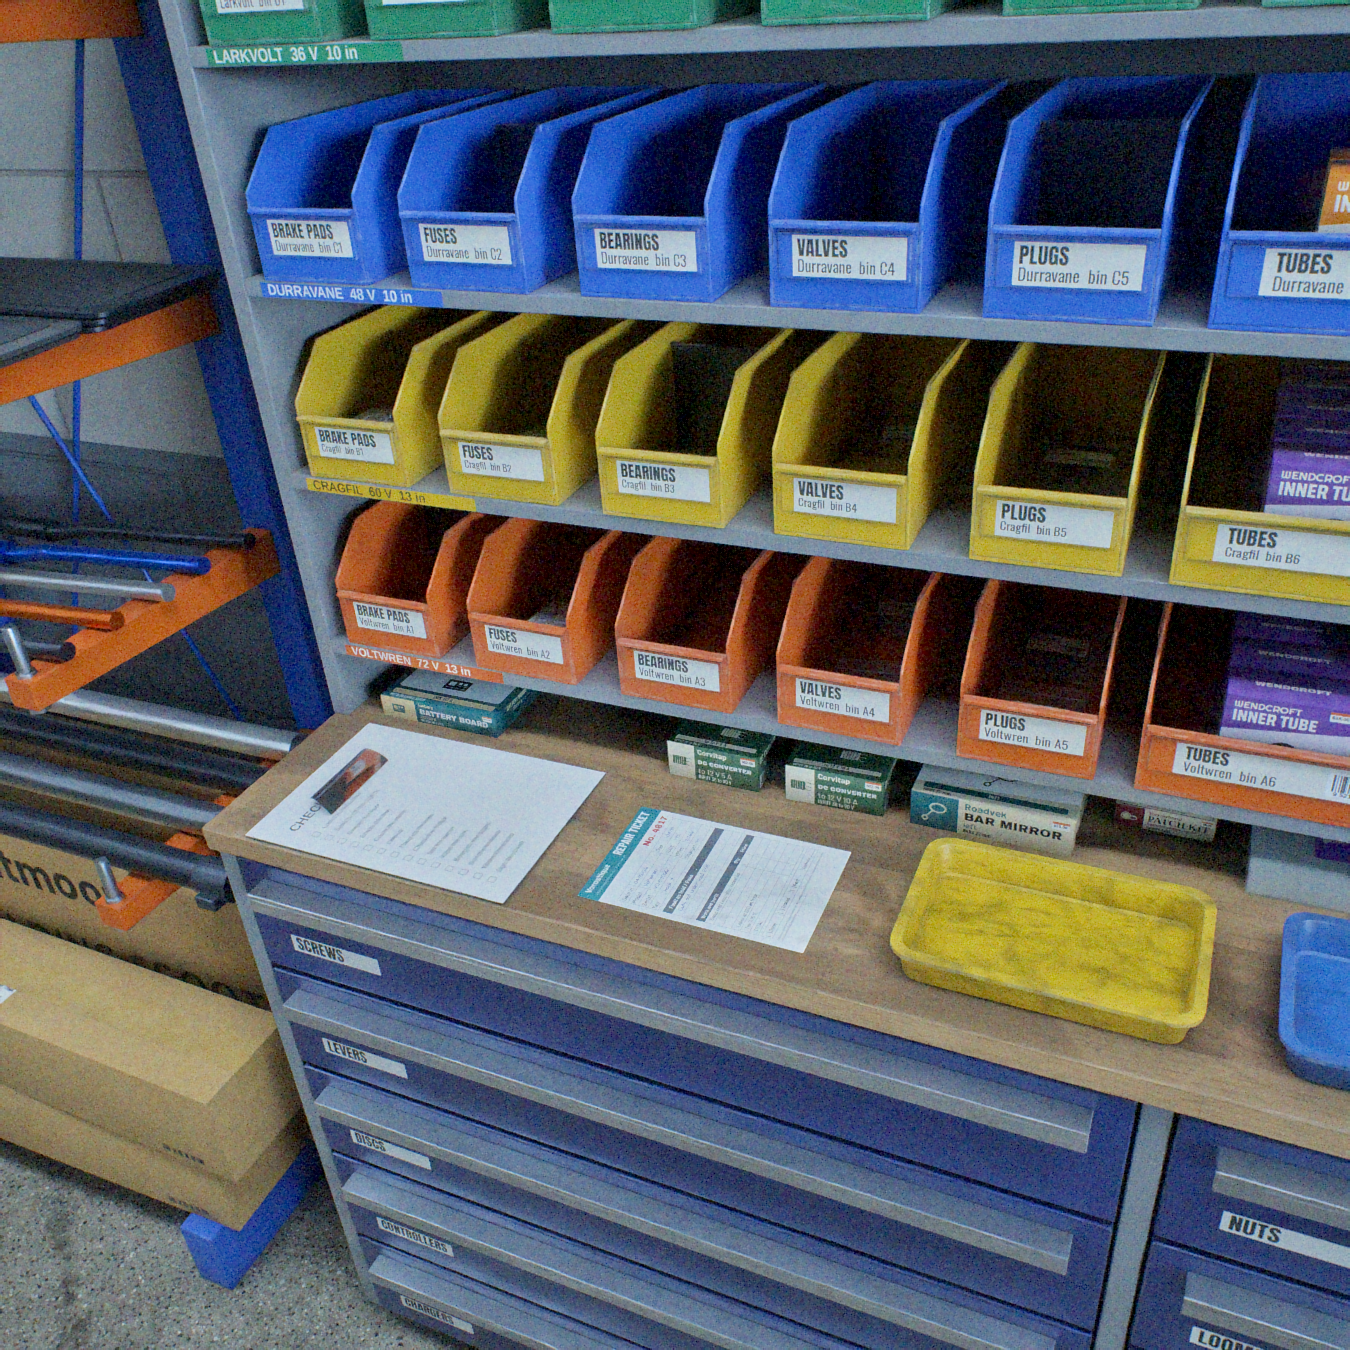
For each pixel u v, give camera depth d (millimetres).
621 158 1057
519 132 1159
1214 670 1199
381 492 1234
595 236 1003
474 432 1154
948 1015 990
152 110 1381
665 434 1231
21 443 1895
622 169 1062
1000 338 915
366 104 1248
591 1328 1486
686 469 1075
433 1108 1380
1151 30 781
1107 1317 1098
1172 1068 932
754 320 985
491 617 1257
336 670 1396
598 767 1309
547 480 1147
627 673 1220
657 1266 1351
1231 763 1008
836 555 1062
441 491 1208
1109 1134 980
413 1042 1285
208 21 1045
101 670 1420
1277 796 1008
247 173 1154
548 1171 1324
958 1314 1162
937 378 1020
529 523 1347
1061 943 1043
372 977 1291
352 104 1269
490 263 1053
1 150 1619
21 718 1812
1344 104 997
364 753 1328
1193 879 1104
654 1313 1353
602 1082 1220
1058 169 991
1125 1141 977
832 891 1121
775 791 1253
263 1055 1645
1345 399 994
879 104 1137
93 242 1635
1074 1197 1032
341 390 1281
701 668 1180
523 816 1238
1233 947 1032
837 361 1153
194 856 1511
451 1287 1564
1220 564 931
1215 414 1153
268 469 1602
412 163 1067
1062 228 857
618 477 1107
